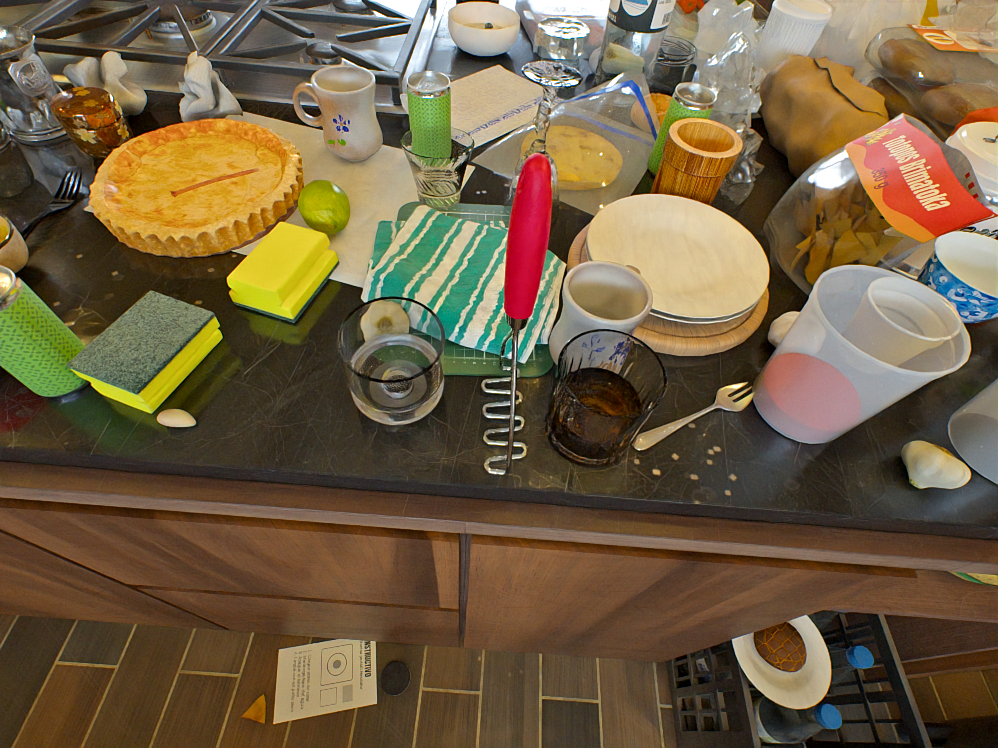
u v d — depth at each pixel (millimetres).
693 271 548
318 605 773
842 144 641
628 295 450
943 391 510
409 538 472
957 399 505
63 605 918
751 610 632
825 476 443
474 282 506
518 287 292
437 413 455
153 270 537
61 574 694
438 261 523
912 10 772
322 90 590
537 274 286
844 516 424
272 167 619
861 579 494
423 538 472
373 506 428
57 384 425
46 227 565
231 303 516
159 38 843
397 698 1087
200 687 1075
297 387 462
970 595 786
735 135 601
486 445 439
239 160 624
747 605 611
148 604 855
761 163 749
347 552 521
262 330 498
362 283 545
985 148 514
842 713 1125
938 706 1146
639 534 428
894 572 483
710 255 565
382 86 804
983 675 1191
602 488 422
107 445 416
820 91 687
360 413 450
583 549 476
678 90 639
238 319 505
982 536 442
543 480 423
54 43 725
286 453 422
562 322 446
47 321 398
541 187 240
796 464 448
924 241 456
